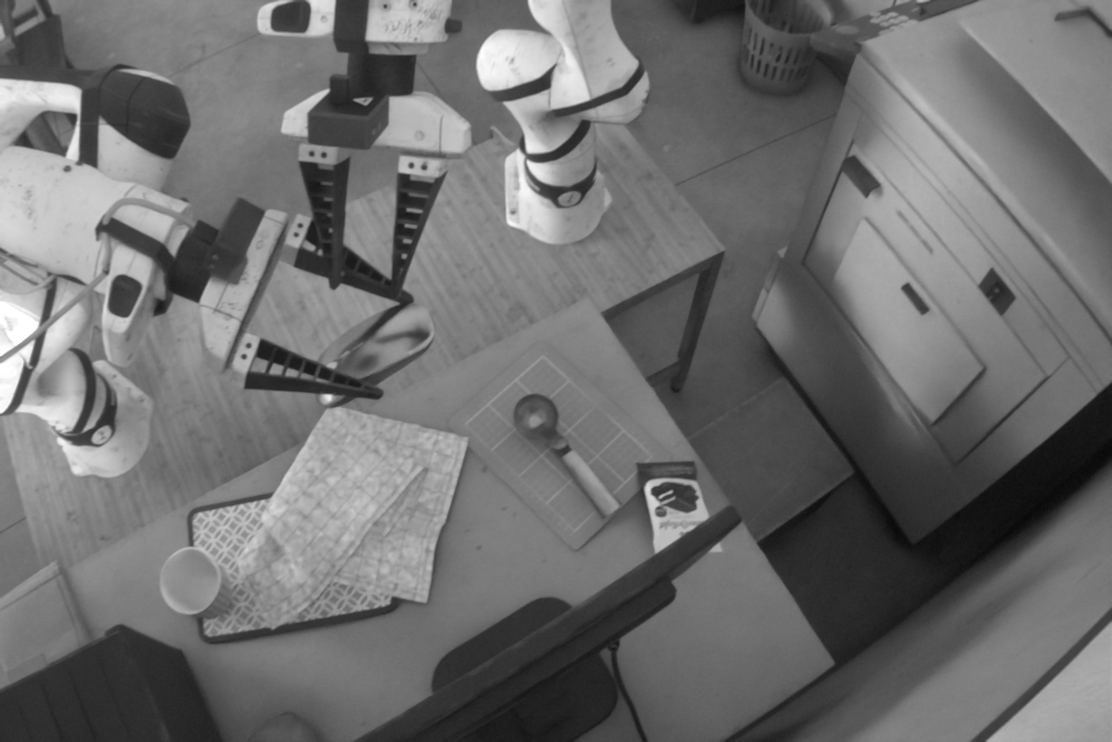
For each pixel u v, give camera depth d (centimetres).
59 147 189.7
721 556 107.7
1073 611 53.6
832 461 167.0
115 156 63.6
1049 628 54.8
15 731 77.0
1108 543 66.7
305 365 63.4
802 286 172.5
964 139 112.2
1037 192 108.5
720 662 101.8
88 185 57.7
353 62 56.1
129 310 56.4
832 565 182.4
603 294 146.0
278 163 230.1
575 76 116.6
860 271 149.3
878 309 149.5
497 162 158.2
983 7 126.4
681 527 99.9
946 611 120.1
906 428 160.0
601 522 109.4
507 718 97.6
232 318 60.7
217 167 230.0
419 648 102.5
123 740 77.7
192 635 102.2
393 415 115.9
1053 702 37.6
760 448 168.2
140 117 63.3
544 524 109.5
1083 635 45.2
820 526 186.3
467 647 101.3
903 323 144.3
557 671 77.2
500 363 119.3
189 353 141.0
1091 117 102.6
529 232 150.9
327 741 97.1
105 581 104.8
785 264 174.6
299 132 58.6
